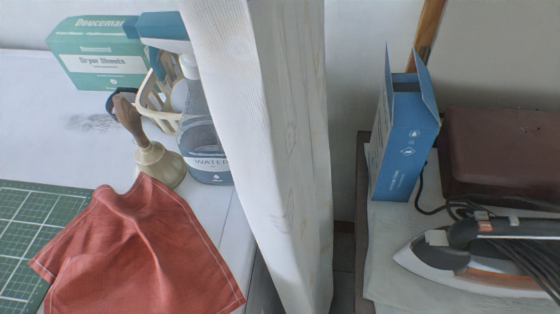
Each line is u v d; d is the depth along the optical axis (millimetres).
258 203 333
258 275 554
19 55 769
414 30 761
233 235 500
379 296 639
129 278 469
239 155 286
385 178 688
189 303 442
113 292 460
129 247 482
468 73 786
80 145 615
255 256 545
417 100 572
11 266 489
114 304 451
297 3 362
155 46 372
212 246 490
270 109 245
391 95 548
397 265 673
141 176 536
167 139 611
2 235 518
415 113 572
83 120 650
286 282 495
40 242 508
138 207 530
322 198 727
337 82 901
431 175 787
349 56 835
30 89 709
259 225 375
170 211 518
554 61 736
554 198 674
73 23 638
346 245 1493
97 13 839
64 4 832
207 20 198
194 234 501
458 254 585
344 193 1303
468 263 594
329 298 1196
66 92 698
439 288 644
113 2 810
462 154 685
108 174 575
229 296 450
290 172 362
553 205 521
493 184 664
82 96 688
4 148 621
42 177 579
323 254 926
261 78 213
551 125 713
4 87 717
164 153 528
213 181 534
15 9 863
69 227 517
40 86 713
